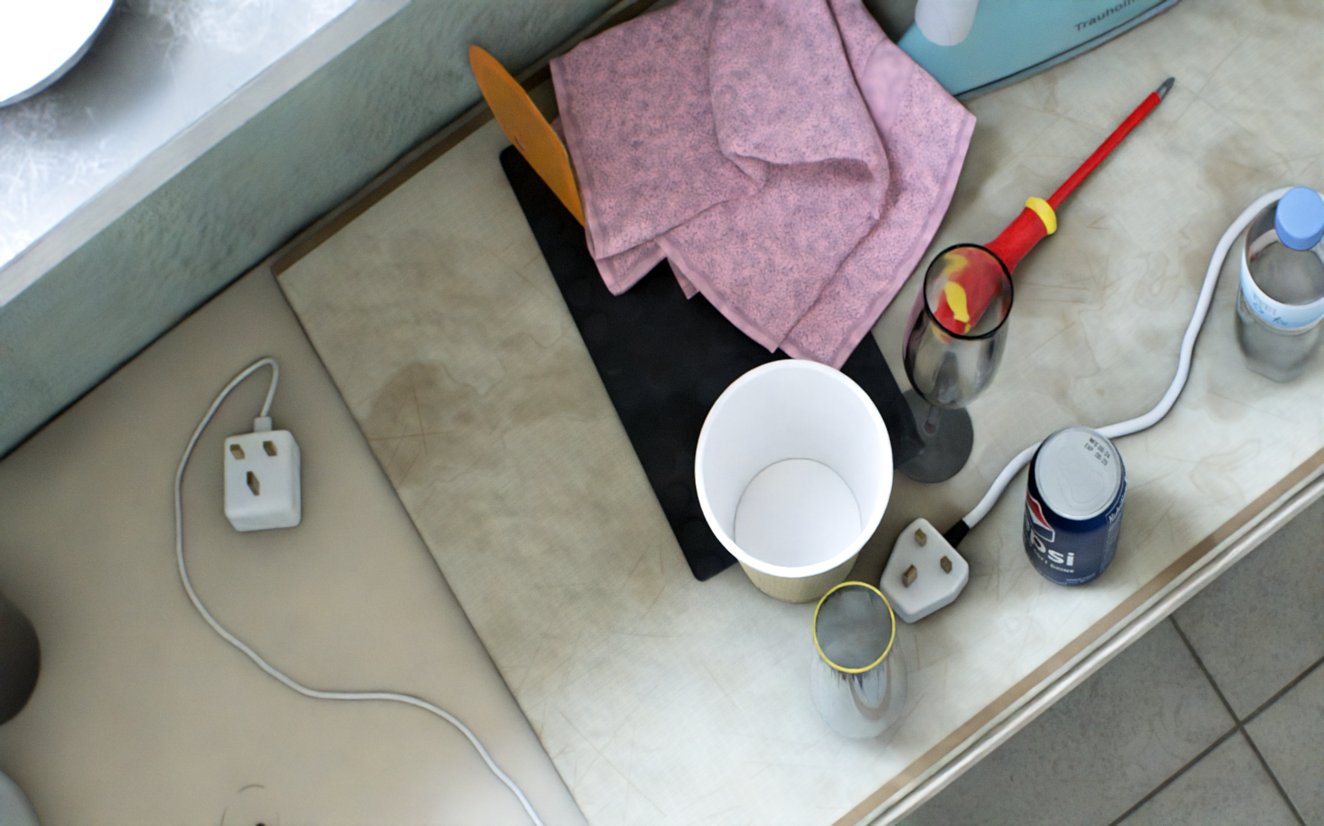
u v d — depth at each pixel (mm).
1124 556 1829
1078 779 2574
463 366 1872
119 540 1864
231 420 1881
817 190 1869
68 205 1261
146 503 1870
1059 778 2575
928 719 1808
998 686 1812
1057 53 1901
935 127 1846
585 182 1864
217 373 1889
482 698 1832
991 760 2580
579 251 1886
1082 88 1906
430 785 1819
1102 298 1871
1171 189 1887
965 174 1894
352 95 1822
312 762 1825
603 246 1843
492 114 1913
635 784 1804
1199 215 1883
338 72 1788
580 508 1847
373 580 1852
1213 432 1847
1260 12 1916
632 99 1890
